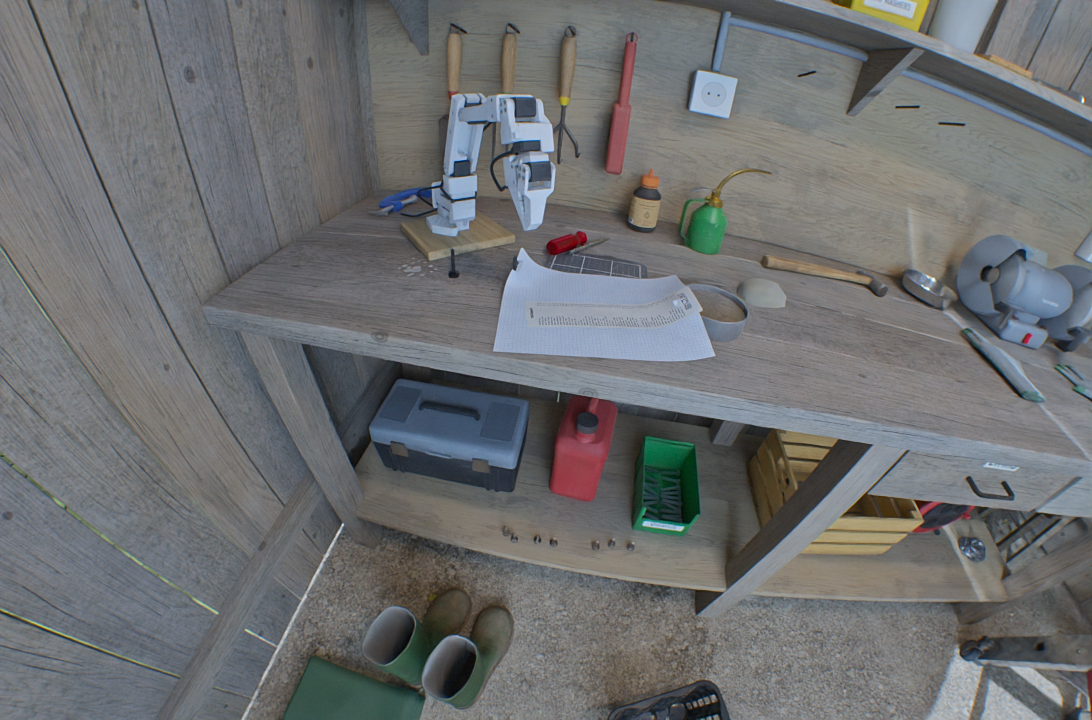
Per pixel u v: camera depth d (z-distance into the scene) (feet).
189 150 1.528
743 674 2.923
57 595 1.103
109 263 1.277
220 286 1.957
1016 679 2.520
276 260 2.131
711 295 1.954
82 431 1.246
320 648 2.851
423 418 3.346
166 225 1.523
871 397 1.552
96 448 1.316
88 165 1.080
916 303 2.471
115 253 1.295
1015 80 1.340
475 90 2.614
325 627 2.999
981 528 3.244
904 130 2.134
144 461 1.582
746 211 2.828
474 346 1.609
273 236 2.298
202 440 1.974
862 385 1.615
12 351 0.938
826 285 2.450
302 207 2.502
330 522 3.528
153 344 1.580
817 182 2.550
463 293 1.922
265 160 2.050
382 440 3.289
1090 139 1.594
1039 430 1.447
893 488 1.837
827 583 2.904
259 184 2.061
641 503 3.110
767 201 2.740
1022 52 1.681
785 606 3.408
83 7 0.854
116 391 1.403
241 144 1.836
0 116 0.743
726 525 3.370
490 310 1.820
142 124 1.249
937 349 1.967
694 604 3.456
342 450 2.892
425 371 4.356
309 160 2.443
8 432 0.942
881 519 2.661
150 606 1.586
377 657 2.211
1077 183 1.883
